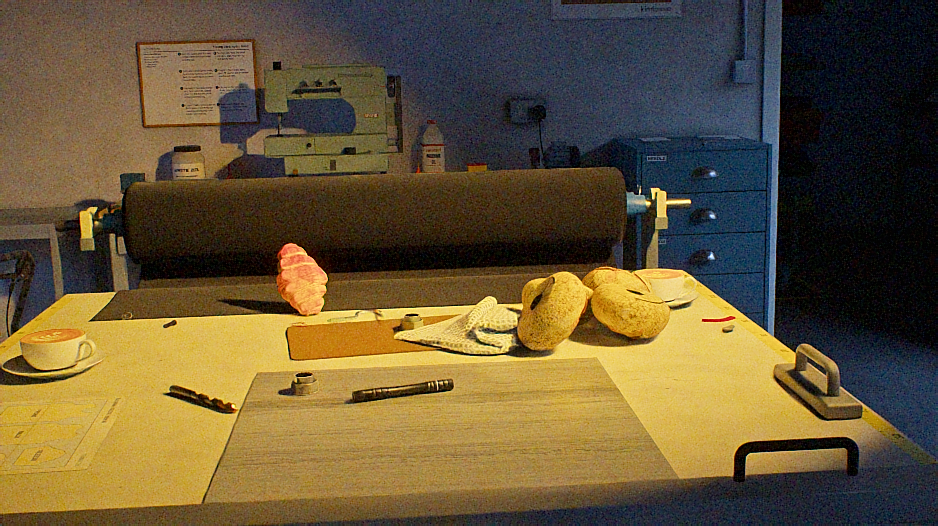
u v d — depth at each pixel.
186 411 1.523
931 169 8.186
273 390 1.597
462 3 4.267
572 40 4.325
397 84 3.928
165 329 1.988
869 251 7.315
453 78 4.317
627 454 1.311
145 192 2.403
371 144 3.913
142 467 1.317
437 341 1.803
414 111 4.329
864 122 8.080
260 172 4.327
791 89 7.993
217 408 1.533
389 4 4.246
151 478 1.282
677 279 2.046
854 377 4.575
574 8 4.296
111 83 4.221
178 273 2.507
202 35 4.215
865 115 8.070
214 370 1.720
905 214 8.233
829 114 8.049
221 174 4.317
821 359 1.478
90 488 1.256
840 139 8.092
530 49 4.319
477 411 1.482
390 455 1.327
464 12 4.273
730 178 4.017
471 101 4.339
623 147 4.196
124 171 4.286
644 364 1.694
